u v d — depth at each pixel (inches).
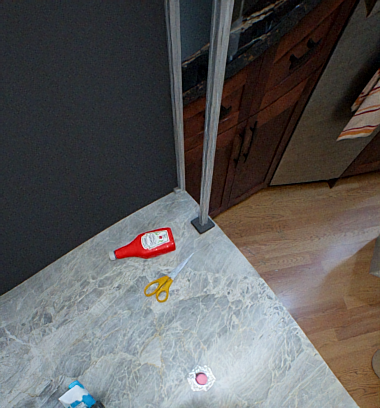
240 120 31.20
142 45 14.17
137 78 15.11
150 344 23.15
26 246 21.26
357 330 51.02
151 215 27.11
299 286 54.08
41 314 24.08
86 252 25.95
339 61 34.41
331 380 21.87
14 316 24.05
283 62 28.95
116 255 24.59
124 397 21.81
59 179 17.62
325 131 43.74
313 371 22.16
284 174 53.58
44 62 12.56
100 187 20.82
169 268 25.24
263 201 60.70
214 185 42.64
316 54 31.79
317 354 22.60
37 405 21.57
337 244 57.12
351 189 61.87
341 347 50.05
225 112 26.95
